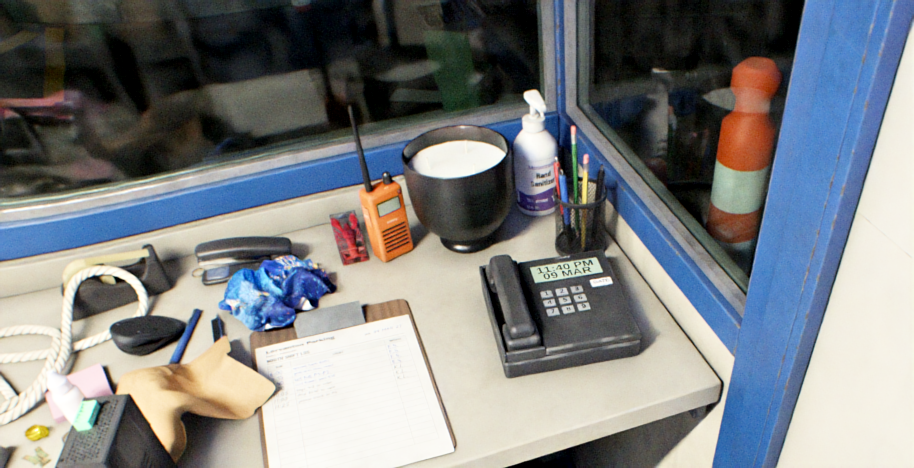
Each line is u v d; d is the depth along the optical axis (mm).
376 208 1090
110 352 1037
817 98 631
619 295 1035
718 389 989
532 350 960
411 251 1181
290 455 901
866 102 579
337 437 920
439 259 1167
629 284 1119
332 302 1100
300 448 908
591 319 1003
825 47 602
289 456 900
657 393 969
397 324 1059
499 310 1036
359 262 1164
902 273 634
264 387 958
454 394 973
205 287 1130
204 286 1131
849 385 752
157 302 1108
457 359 1016
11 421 951
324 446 910
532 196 1212
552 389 976
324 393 970
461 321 1068
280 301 1040
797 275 738
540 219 1236
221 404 963
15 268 1097
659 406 967
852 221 675
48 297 1121
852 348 730
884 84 572
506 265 1034
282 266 1139
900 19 535
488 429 931
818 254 696
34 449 918
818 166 658
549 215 1243
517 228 1220
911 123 574
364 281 1132
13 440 930
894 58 558
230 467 896
